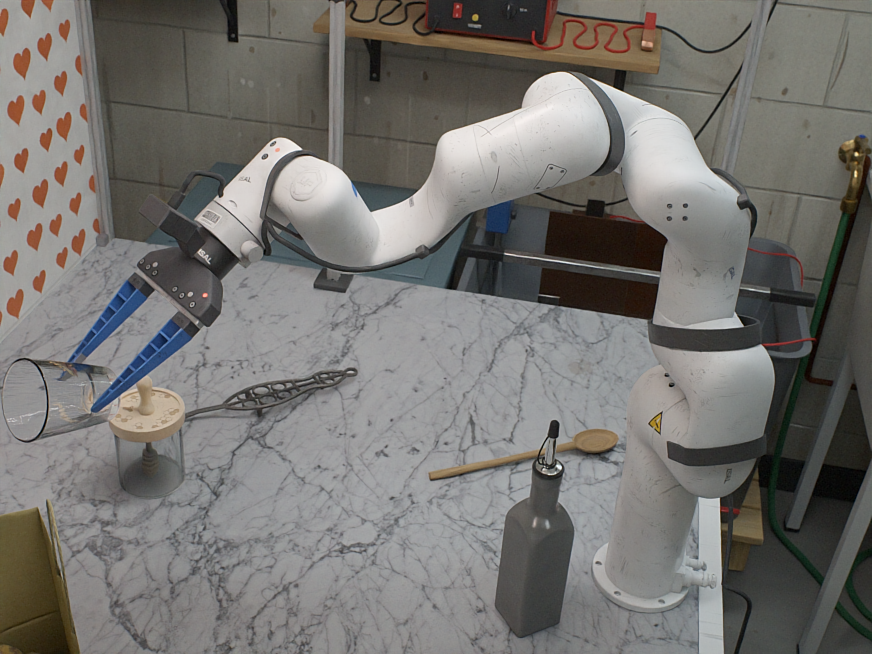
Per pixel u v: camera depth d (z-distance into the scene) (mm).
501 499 1562
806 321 2194
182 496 1528
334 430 1671
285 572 1419
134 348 1820
